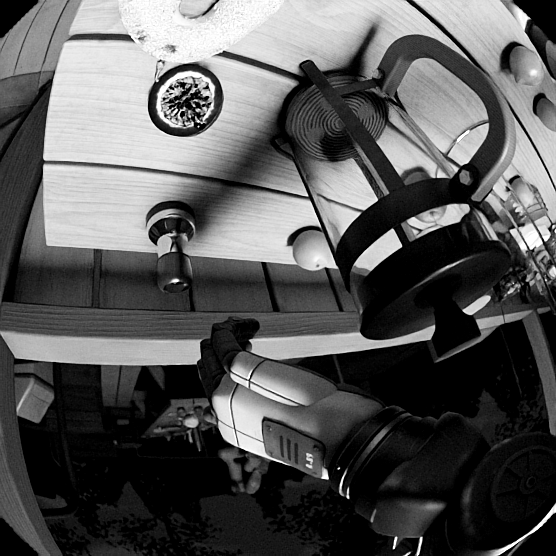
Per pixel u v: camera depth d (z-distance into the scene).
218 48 0.163
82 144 0.226
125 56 0.172
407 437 0.127
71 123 0.203
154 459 6.987
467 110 0.281
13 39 0.392
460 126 0.303
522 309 1.029
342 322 0.487
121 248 0.361
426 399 7.898
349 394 0.164
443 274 0.138
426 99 0.266
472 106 0.275
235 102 0.241
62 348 0.304
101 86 0.186
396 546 0.147
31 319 0.270
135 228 0.340
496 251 0.134
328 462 0.154
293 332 0.434
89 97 0.190
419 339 0.679
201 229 0.373
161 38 0.143
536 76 0.170
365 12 0.176
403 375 8.622
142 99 0.212
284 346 0.452
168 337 0.348
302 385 0.169
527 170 0.396
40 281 0.328
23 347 0.280
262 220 0.386
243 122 0.261
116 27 0.145
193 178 0.307
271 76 0.225
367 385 8.354
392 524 0.111
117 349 0.336
